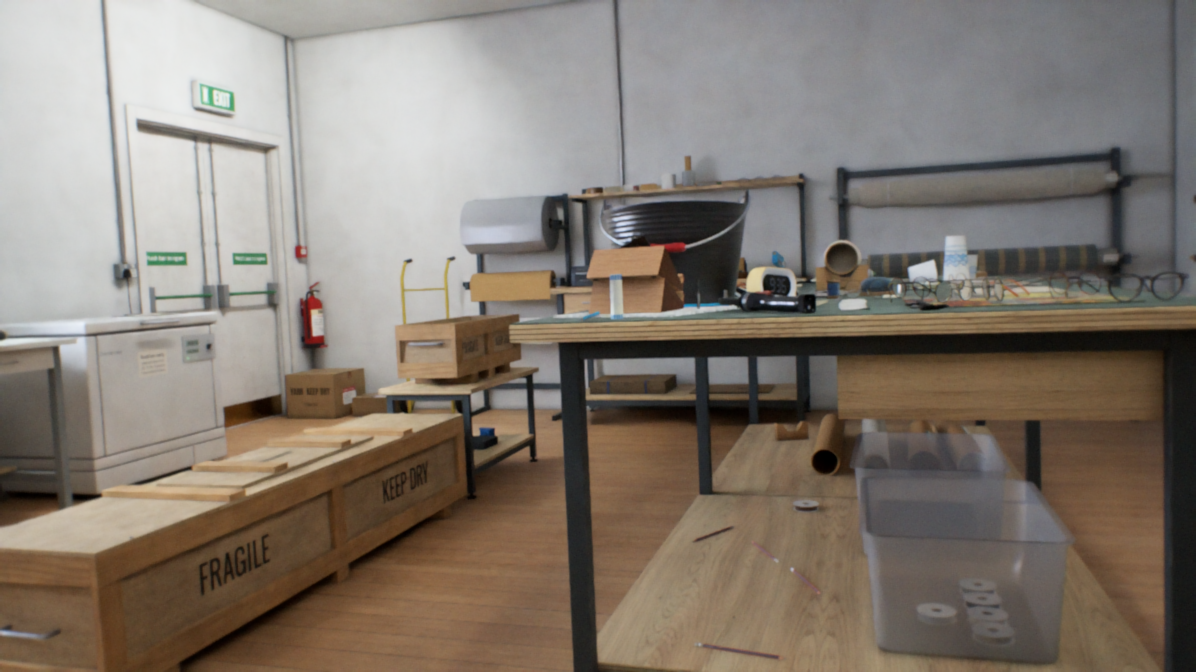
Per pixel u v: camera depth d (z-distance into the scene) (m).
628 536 3.431
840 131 6.022
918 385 1.603
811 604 2.077
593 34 6.454
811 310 1.594
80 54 5.210
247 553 2.634
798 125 6.096
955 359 1.582
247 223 6.730
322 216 7.199
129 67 5.555
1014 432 5.107
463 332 4.188
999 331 1.457
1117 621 1.907
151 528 2.290
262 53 6.789
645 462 4.742
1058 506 3.580
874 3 5.901
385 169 7.008
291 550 2.833
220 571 2.524
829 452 3.712
